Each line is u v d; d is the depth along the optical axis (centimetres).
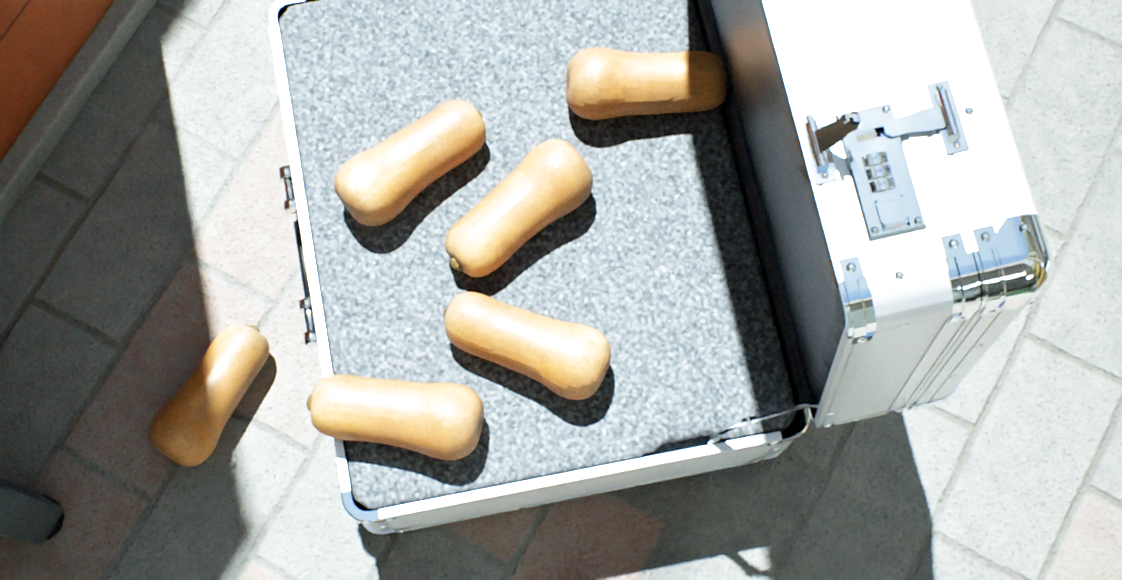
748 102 95.9
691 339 105.7
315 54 112.8
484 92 111.7
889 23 71.8
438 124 106.1
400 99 111.6
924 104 70.4
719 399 104.4
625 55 107.5
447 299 106.8
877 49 71.6
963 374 90.1
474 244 103.6
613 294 106.8
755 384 104.7
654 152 110.0
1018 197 68.7
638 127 110.7
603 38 112.9
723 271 107.2
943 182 69.3
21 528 108.2
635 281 107.1
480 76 112.1
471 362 105.4
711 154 110.0
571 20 113.4
